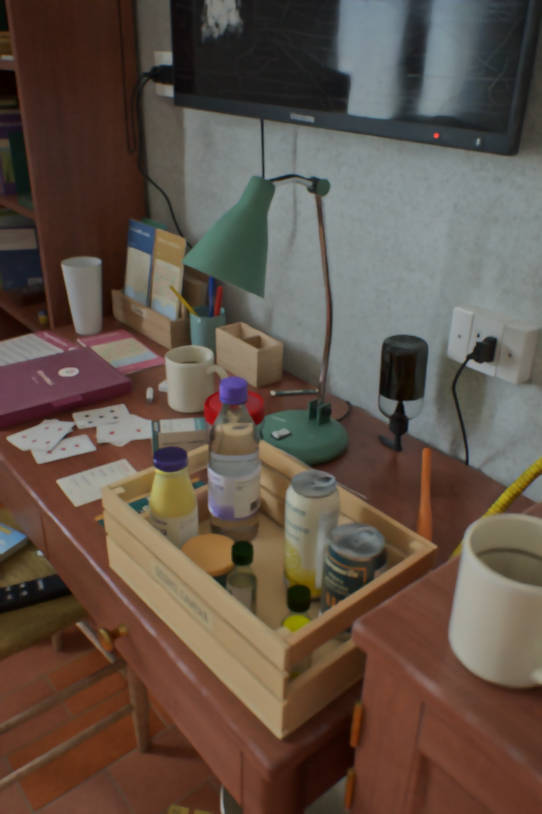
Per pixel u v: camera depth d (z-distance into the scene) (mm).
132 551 767
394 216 1051
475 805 509
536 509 669
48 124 1384
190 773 1404
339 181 1119
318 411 1091
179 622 727
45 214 1447
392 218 1056
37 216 1443
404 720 534
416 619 538
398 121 911
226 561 752
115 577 819
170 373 1153
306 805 727
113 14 1384
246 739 635
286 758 620
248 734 638
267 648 600
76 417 1158
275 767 613
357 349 1198
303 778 686
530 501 974
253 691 645
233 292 1440
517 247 907
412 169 1001
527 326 911
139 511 913
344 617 627
